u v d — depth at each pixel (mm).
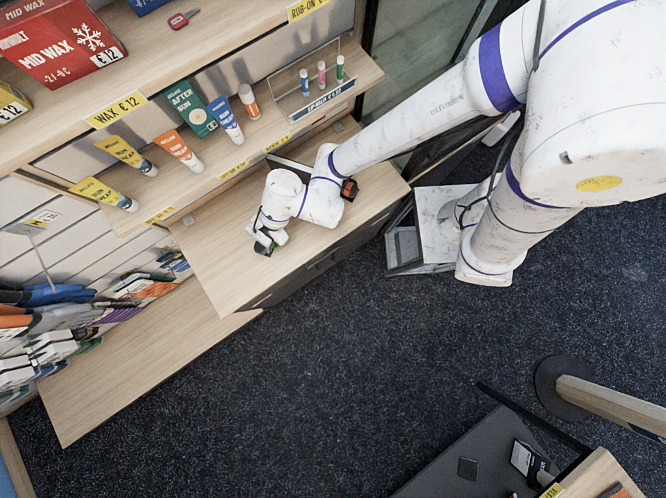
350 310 1706
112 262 924
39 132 341
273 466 1524
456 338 1665
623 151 183
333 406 1588
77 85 356
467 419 1568
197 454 1539
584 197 248
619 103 186
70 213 651
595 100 196
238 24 376
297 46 638
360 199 955
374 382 1615
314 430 1562
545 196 262
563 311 1695
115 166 618
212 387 1615
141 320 1412
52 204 602
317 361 1642
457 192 1036
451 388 1604
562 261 1763
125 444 1553
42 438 1562
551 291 1722
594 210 1837
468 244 673
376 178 972
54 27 303
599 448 871
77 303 832
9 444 1530
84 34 321
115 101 350
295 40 621
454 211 903
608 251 1775
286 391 1607
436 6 796
